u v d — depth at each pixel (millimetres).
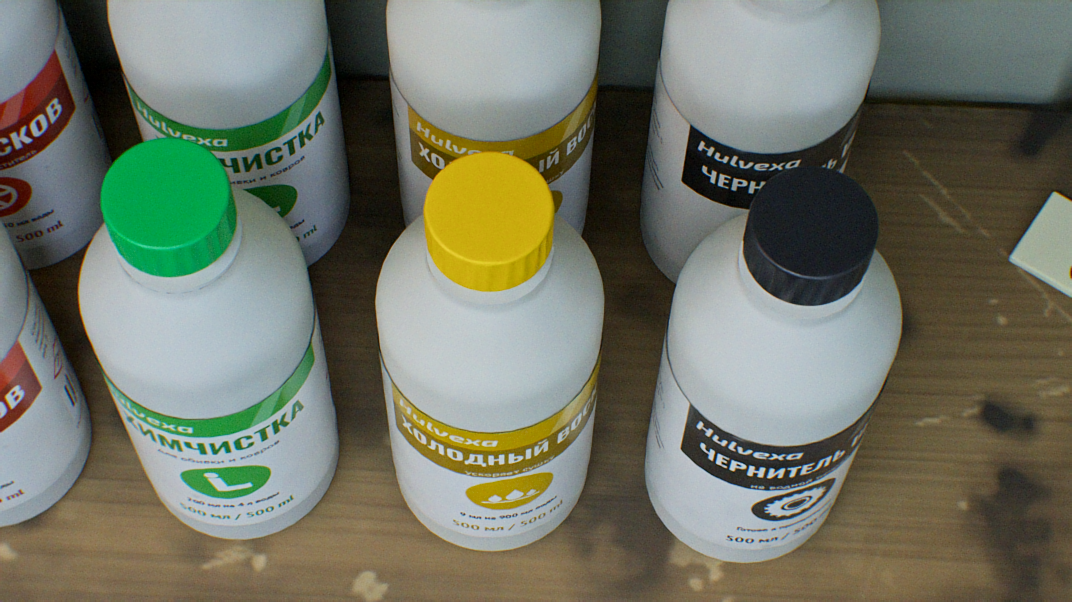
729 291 617
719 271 622
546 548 758
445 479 694
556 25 661
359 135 826
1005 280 803
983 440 776
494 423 642
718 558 752
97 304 626
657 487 739
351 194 815
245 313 620
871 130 829
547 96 674
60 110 726
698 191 726
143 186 589
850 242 584
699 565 756
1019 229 812
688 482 704
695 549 753
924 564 757
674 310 640
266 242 628
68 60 722
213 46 660
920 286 802
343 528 760
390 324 630
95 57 846
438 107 680
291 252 638
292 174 732
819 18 651
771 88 661
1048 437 777
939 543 760
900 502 766
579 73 678
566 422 665
